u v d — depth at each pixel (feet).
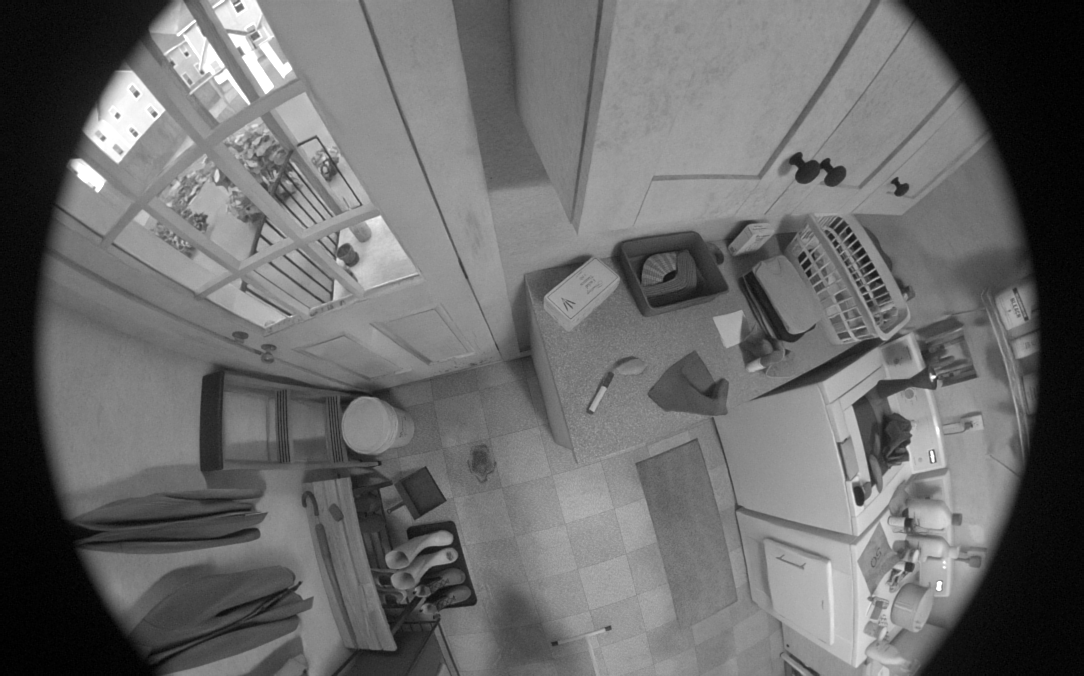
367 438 4.152
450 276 2.689
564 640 3.923
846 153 0.674
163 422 1.607
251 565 2.088
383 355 4.072
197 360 2.257
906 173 0.717
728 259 3.098
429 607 3.921
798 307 2.521
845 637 1.559
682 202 0.892
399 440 4.724
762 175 0.792
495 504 4.908
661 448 5.198
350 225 1.727
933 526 1.303
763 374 2.625
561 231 2.482
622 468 5.098
